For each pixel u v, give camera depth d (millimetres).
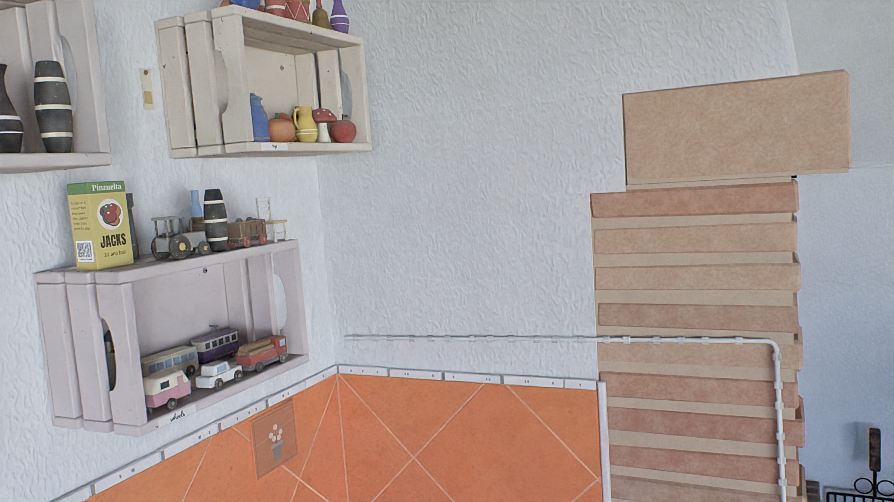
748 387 967
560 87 1024
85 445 803
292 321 955
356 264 1201
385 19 1149
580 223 1034
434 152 1115
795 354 939
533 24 1045
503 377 1105
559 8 1029
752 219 940
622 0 991
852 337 1924
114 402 720
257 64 1067
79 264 731
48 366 755
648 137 980
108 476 819
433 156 1117
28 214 746
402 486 1208
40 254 758
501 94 1062
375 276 1189
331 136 1085
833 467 1985
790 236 921
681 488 1020
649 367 1021
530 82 1043
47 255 765
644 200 990
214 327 951
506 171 1070
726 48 931
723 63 932
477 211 1098
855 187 1877
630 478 1051
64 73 696
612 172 1005
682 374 1003
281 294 1119
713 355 982
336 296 1226
